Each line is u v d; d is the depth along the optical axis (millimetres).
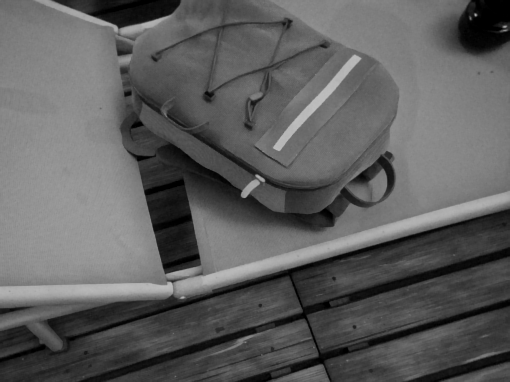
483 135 678
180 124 618
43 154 638
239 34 606
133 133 1107
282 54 610
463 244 970
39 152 635
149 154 703
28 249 561
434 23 758
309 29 638
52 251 577
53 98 689
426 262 959
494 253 976
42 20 738
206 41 601
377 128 575
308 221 643
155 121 662
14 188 590
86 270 589
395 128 701
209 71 592
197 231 691
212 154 621
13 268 539
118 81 775
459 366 899
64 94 704
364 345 925
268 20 633
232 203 708
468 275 946
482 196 638
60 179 635
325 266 965
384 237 642
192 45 607
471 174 656
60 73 717
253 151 576
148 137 1102
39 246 571
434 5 771
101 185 670
